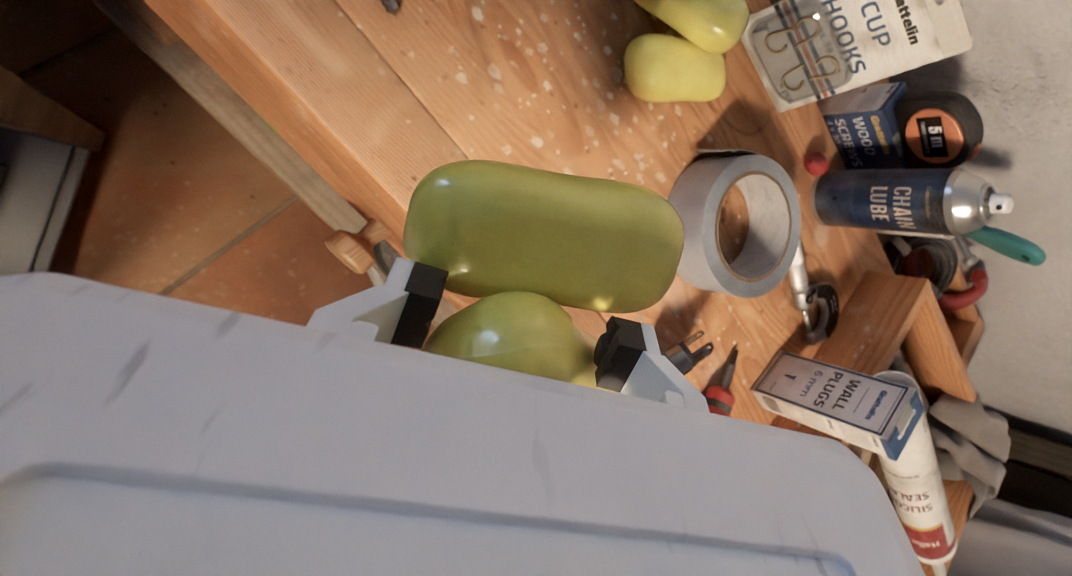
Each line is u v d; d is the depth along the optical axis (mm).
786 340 550
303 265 1009
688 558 117
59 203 724
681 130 453
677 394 168
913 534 554
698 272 432
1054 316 801
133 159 862
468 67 342
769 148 523
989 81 621
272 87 305
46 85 802
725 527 124
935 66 646
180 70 598
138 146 865
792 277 535
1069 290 753
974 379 1023
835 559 134
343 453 99
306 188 674
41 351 90
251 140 639
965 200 461
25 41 787
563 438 124
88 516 78
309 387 106
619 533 113
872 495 157
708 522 123
